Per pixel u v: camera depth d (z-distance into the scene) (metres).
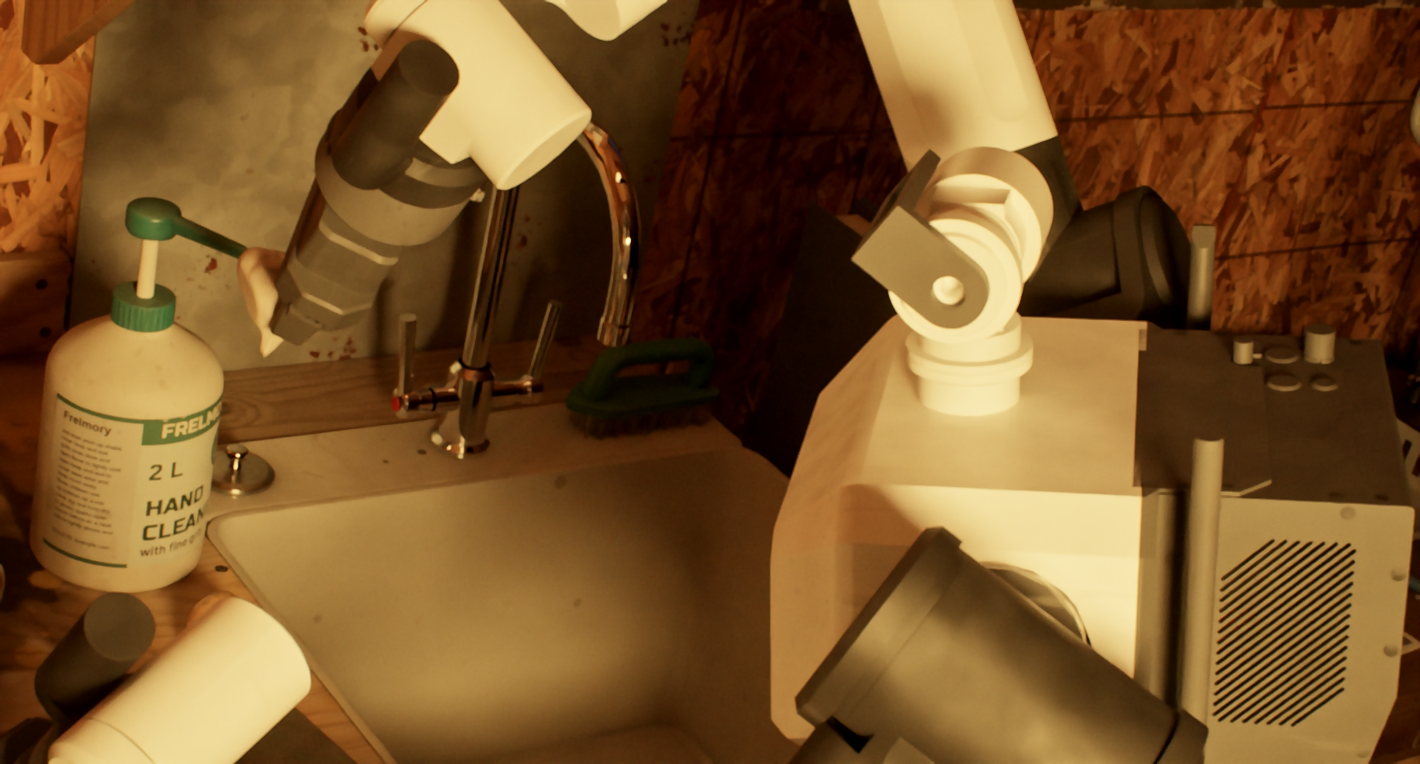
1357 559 1.082
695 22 2.287
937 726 0.964
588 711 2.274
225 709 1.130
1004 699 0.959
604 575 2.209
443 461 2.091
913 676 0.962
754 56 2.350
